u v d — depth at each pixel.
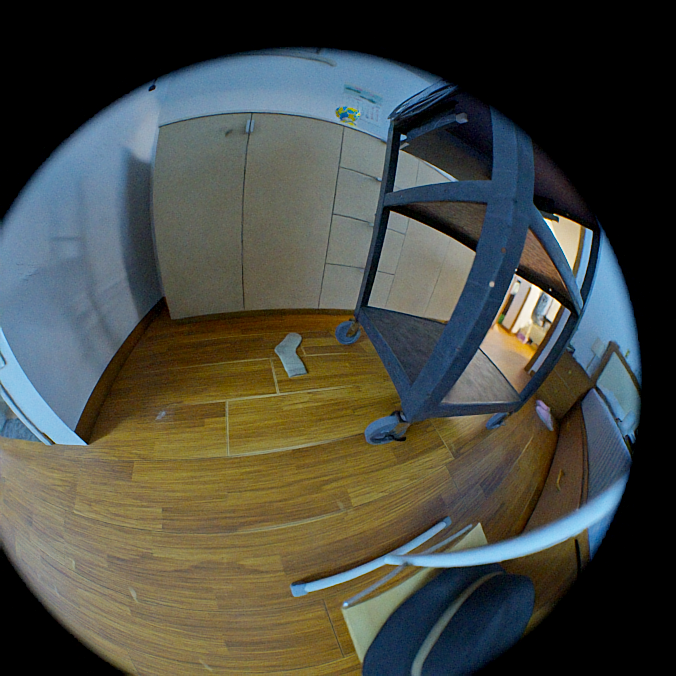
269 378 0.674
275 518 0.360
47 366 0.218
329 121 0.263
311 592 0.239
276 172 0.464
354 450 0.502
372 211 0.651
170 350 0.746
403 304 1.102
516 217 0.074
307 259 0.803
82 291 0.332
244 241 0.675
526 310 1.758
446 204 0.255
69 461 0.299
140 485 0.346
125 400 0.524
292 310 1.051
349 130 0.303
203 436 0.485
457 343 0.257
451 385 0.318
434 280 0.993
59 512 0.169
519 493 0.340
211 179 0.421
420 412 0.379
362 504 0.394
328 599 0.226
